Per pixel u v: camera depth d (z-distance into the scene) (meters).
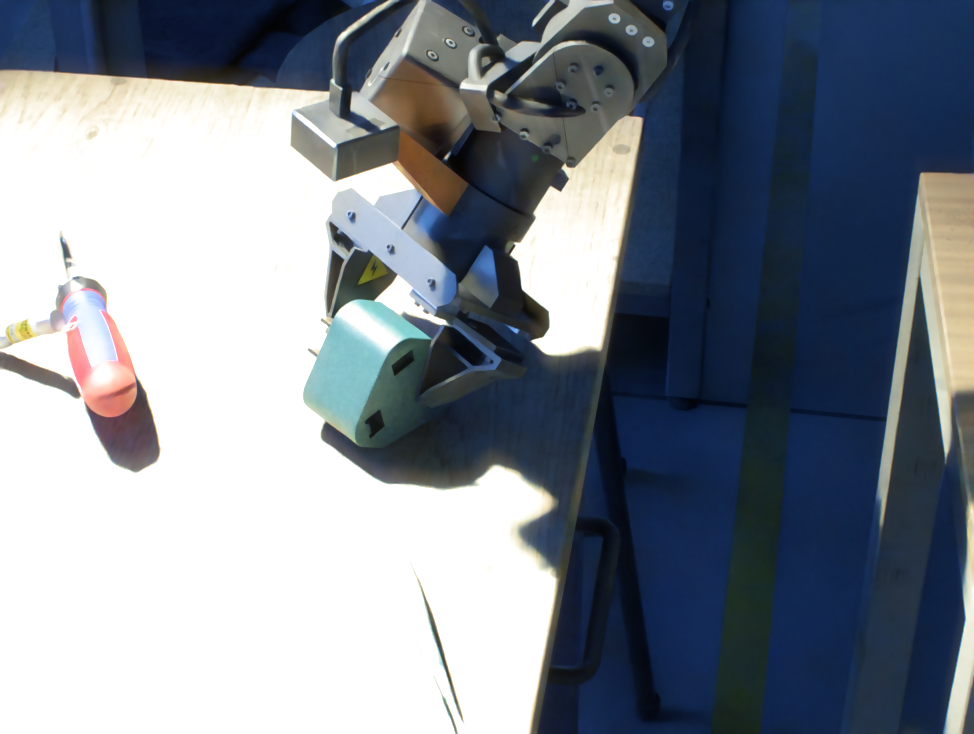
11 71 1.595
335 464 1.285
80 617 1.178
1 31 3.325
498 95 1.219
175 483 1.274
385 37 2.085
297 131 1.201
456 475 1.277
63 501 1.264
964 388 1.297
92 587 1.213
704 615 2.427
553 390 1.331
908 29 3.304
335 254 1.346
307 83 2.029
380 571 1.177
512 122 1.236
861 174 3.029
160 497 1.266
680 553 2.498
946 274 1.377
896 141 3.087
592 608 1.378
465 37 1.266
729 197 2.992
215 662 1.144
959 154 3.064
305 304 1.393
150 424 1.312
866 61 3.238
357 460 1.287
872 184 3.012
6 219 1.463
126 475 1.279
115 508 1.259
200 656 1.146
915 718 2.312
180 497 1.265
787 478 2.586
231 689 1.131
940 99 3.165
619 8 1.186
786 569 2.477
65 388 1.336
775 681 2.355
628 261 2.596
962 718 1.218
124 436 1.304
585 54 1.200
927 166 3.043
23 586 1.210
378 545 1.236
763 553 2.495
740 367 2.733
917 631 2.404
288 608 1.165
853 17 3.328
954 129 3.109
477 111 1.233
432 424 1.309
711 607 2.436
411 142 1.219
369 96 1.252
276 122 1.541
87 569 1.223
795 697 2.337
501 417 1.313
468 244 1.277
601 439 2.129
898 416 1.543
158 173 1.498
